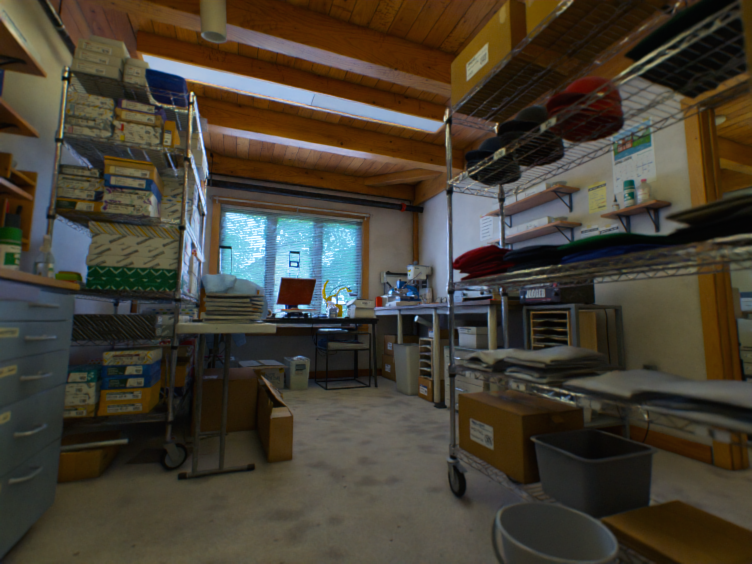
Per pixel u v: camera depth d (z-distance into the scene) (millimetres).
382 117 3351
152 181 1926
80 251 2643
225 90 3206
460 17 2409
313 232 4912
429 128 3537
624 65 2511
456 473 1601
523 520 1054
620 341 2387
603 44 1373
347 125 3770
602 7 1211
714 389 798
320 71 2949
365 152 3834
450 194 1789
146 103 2017
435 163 4126
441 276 4718
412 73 2600
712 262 1066
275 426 1987
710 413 772
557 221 2775
